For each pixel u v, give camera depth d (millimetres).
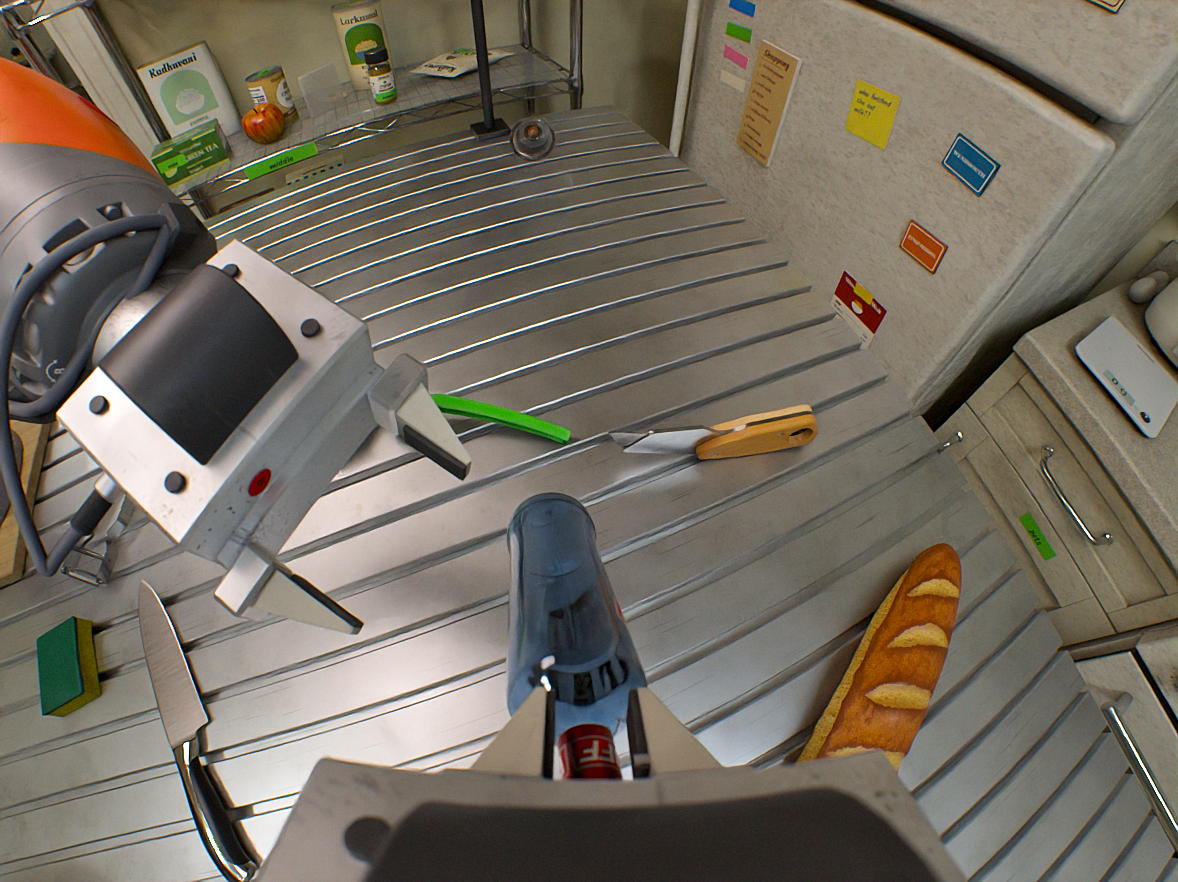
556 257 559
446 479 416
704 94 775
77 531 110
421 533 391
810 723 320
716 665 344
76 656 292
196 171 652
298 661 334
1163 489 392
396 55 864
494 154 694
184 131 685
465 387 463
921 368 606
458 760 307
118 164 122
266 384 118
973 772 288
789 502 410
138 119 677
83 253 103
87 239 99
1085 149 288
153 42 591
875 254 605
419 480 415
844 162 578
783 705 328
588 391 464
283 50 738
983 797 286
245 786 281
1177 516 374
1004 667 329
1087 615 522
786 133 650
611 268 549
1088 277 616
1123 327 515
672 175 665
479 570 378
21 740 266
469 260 556
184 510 103
